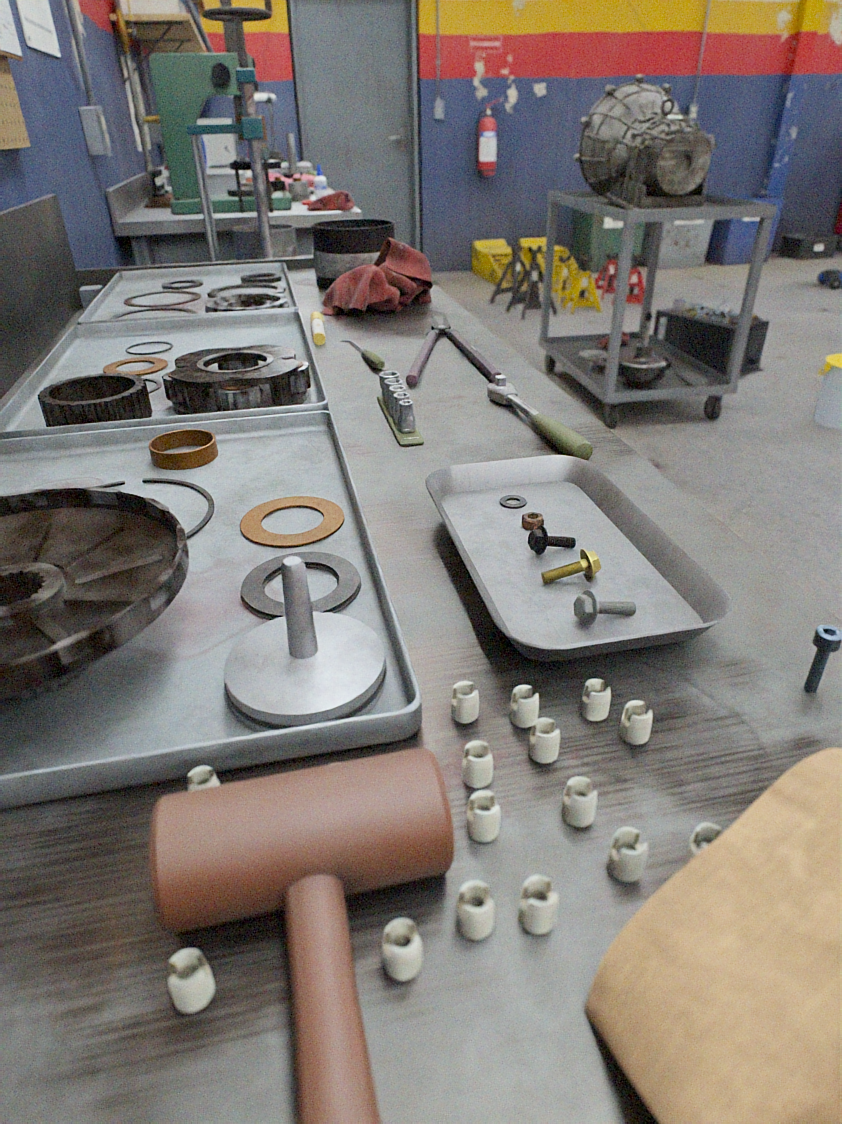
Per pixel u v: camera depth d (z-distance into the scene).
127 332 1.061
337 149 5.724
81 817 0.324
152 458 0.646
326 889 0.258
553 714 0.374
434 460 0.657
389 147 5.793
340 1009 0.224
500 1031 0.244
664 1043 0.213
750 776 0.337
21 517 0.454
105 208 1.985
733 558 0.502
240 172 2.664
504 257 5.730
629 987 0.234
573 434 0.651
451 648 0.422
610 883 0.291
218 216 2.096
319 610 0.444
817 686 0.382
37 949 0.272
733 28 5.747
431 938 0.273
